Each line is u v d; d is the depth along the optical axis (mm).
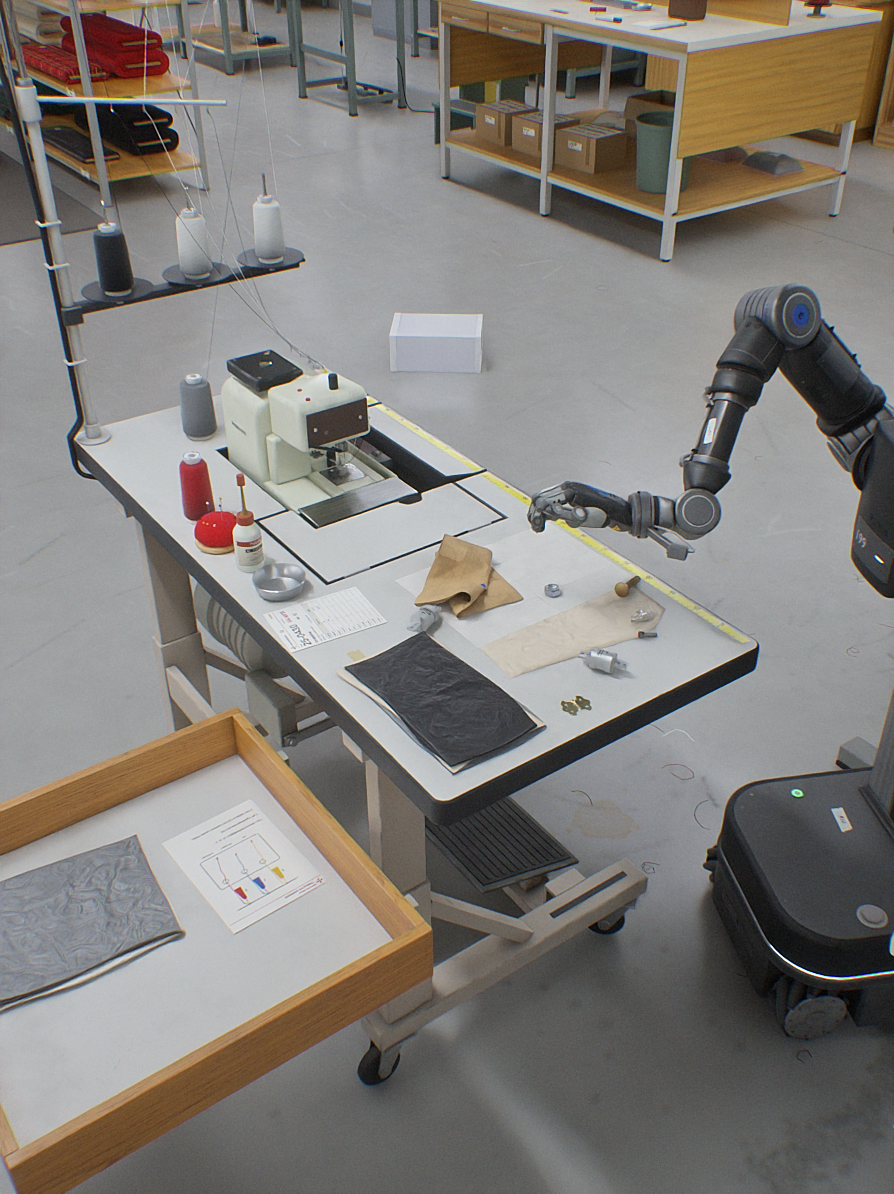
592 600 1743
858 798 2165
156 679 2863
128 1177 1840
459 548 1790
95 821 1765
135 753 1772
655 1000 2098
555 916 2060
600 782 2557
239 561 1804
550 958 2174
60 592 3178
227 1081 1392
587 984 2126
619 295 5029
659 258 5420
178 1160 1862
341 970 1444
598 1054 2010
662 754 2631
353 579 1795
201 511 1913
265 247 2195
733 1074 1979
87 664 2915
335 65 9212
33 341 4631
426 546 1875
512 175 6598
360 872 1600
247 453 2074
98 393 4231
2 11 6459
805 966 1939
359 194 6304
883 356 4467
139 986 1522
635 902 2139
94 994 1513
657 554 3322
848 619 3057
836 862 2036
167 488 2033
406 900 1534
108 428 2226
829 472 3715
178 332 4707
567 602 1739
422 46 9798
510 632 1677
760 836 2087
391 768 1470
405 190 6364
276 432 2005
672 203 5222
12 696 2813
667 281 5167
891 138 6948
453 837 2243
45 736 2693
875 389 1752
